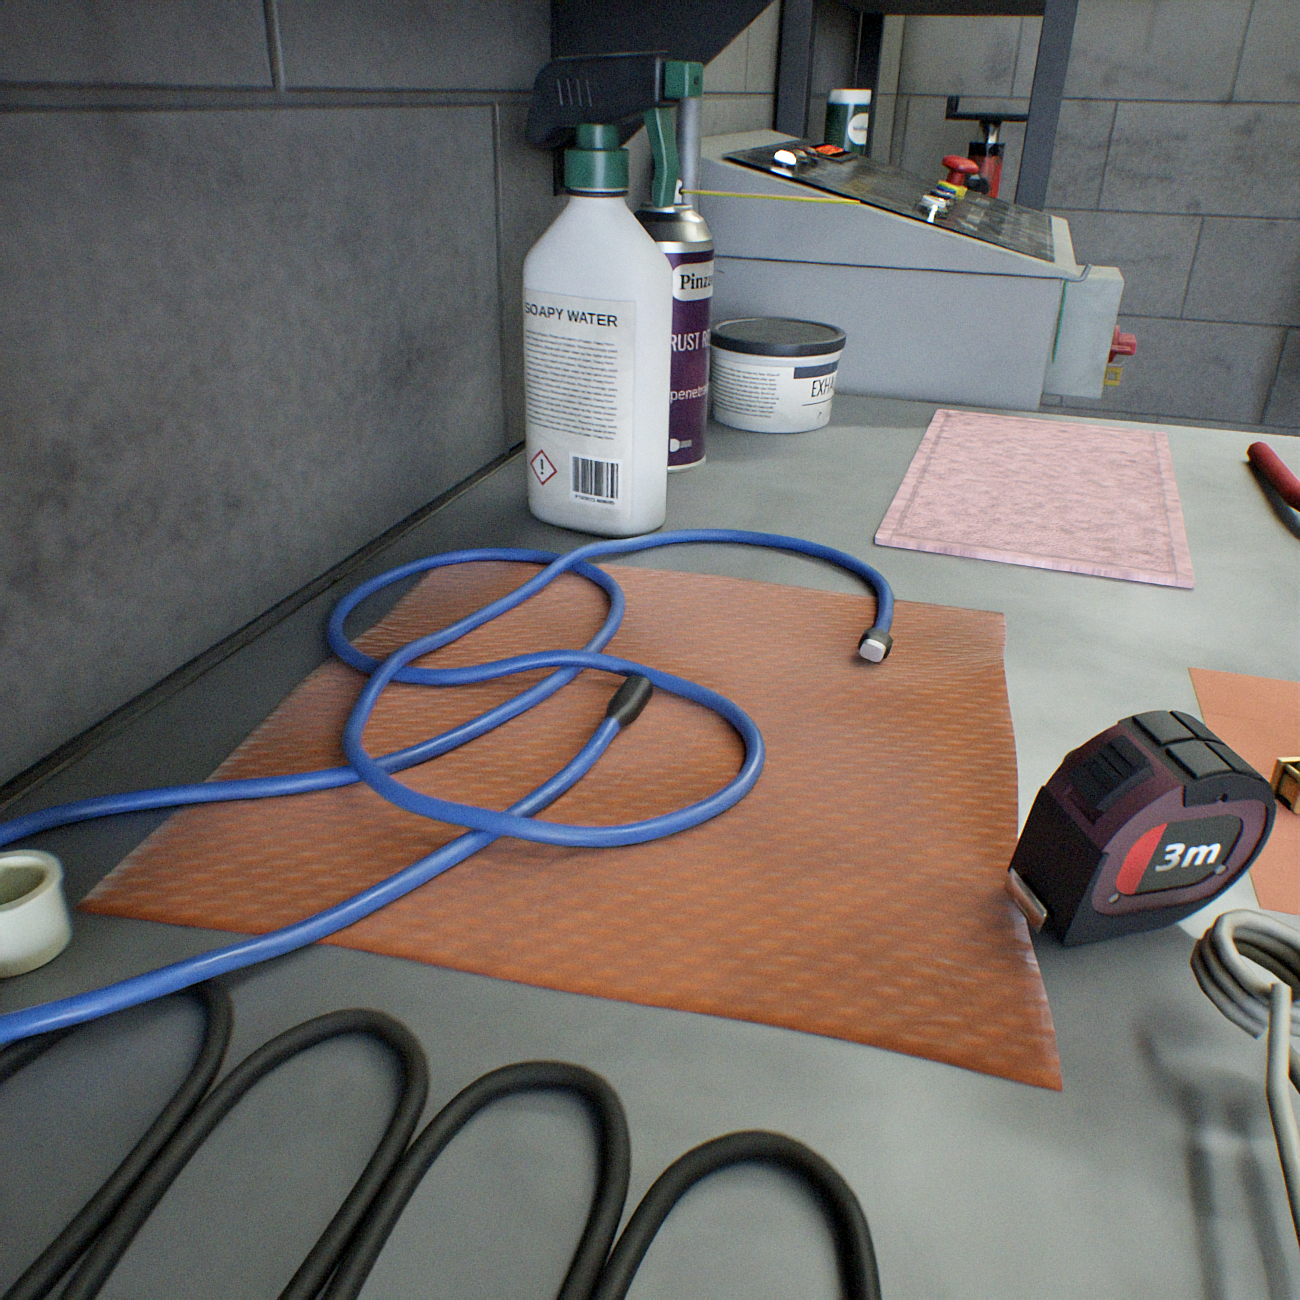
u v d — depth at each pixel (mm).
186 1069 297
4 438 384
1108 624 563
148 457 450
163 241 441
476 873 372
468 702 475
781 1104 292
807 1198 267
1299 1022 290
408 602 564
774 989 328
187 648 491
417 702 474
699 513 695
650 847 387
